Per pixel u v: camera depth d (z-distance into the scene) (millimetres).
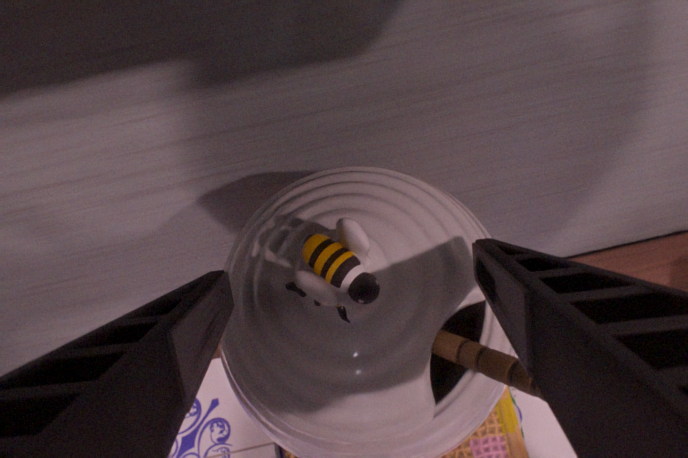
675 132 283
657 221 436
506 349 168
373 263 131
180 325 108
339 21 159
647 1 180
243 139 206
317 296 116
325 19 157
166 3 141
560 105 232
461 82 201
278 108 192
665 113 260
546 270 107
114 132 185
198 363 115
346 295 129
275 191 250
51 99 164
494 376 141
